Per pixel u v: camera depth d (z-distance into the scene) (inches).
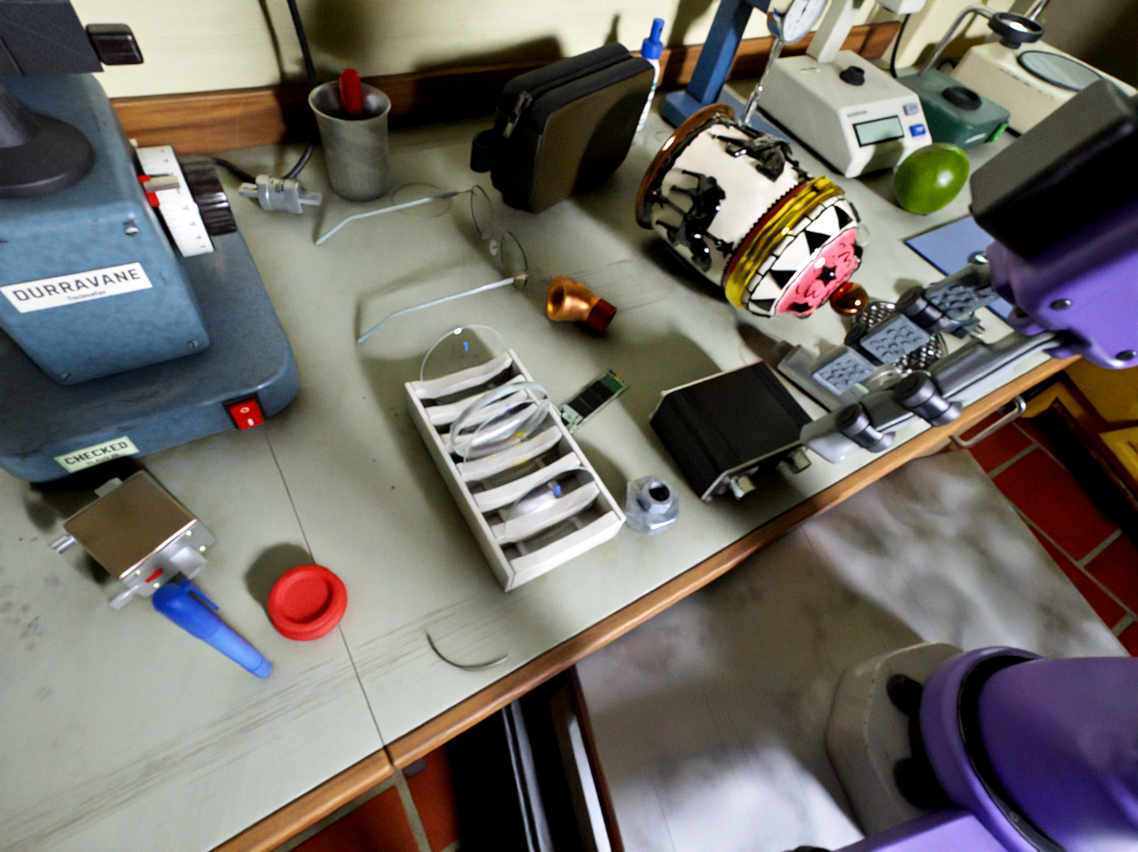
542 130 18.81
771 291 17.87
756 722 15.79
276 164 21.41
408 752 11.50
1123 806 10.13
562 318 18.31
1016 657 13.83
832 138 27.12
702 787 14.68
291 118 21.64
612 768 14.59
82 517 11.89
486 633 13.06
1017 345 7.16
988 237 26.32
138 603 12.25
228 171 20.74
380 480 14.80
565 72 19.87
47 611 11.92
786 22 22.56
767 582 18.25
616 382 17.93
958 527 20.70
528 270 18.53
